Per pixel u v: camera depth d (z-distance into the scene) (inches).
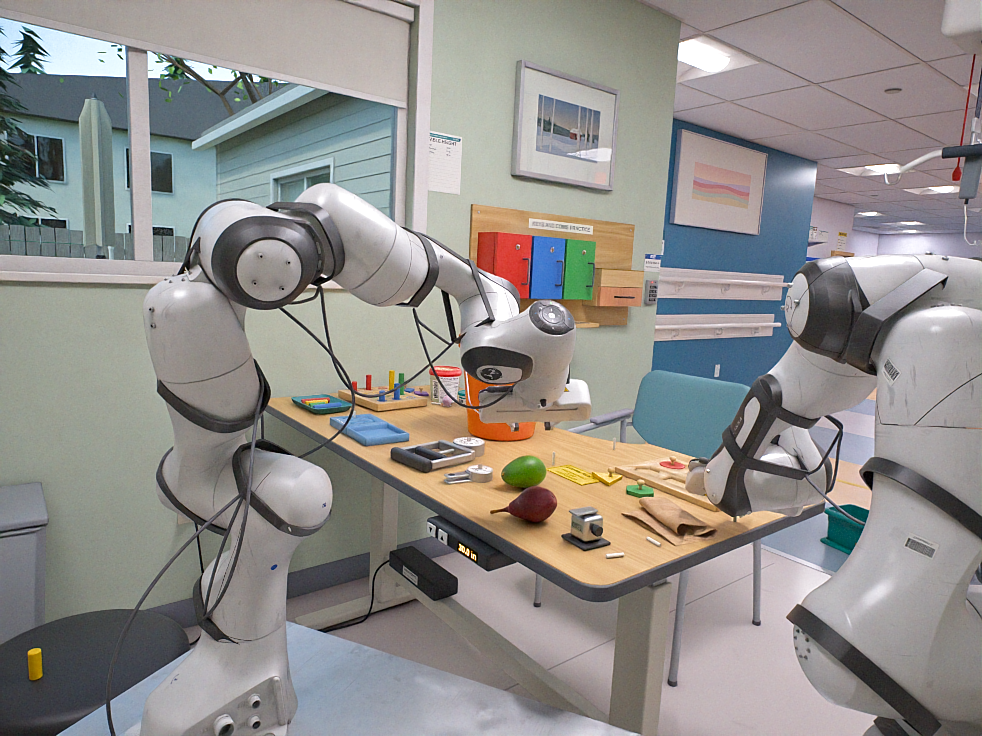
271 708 33.88
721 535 44.92
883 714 20.50
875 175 282.04
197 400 29.00
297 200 30.24
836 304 24.24
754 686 76.02
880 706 20.17
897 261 24.63
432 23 91.33
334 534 93.90
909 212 406.18
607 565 39.37
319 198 29.54
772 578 104.32
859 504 142.41
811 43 133.37
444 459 56.68
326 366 89.32
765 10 118.41
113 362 73.15
